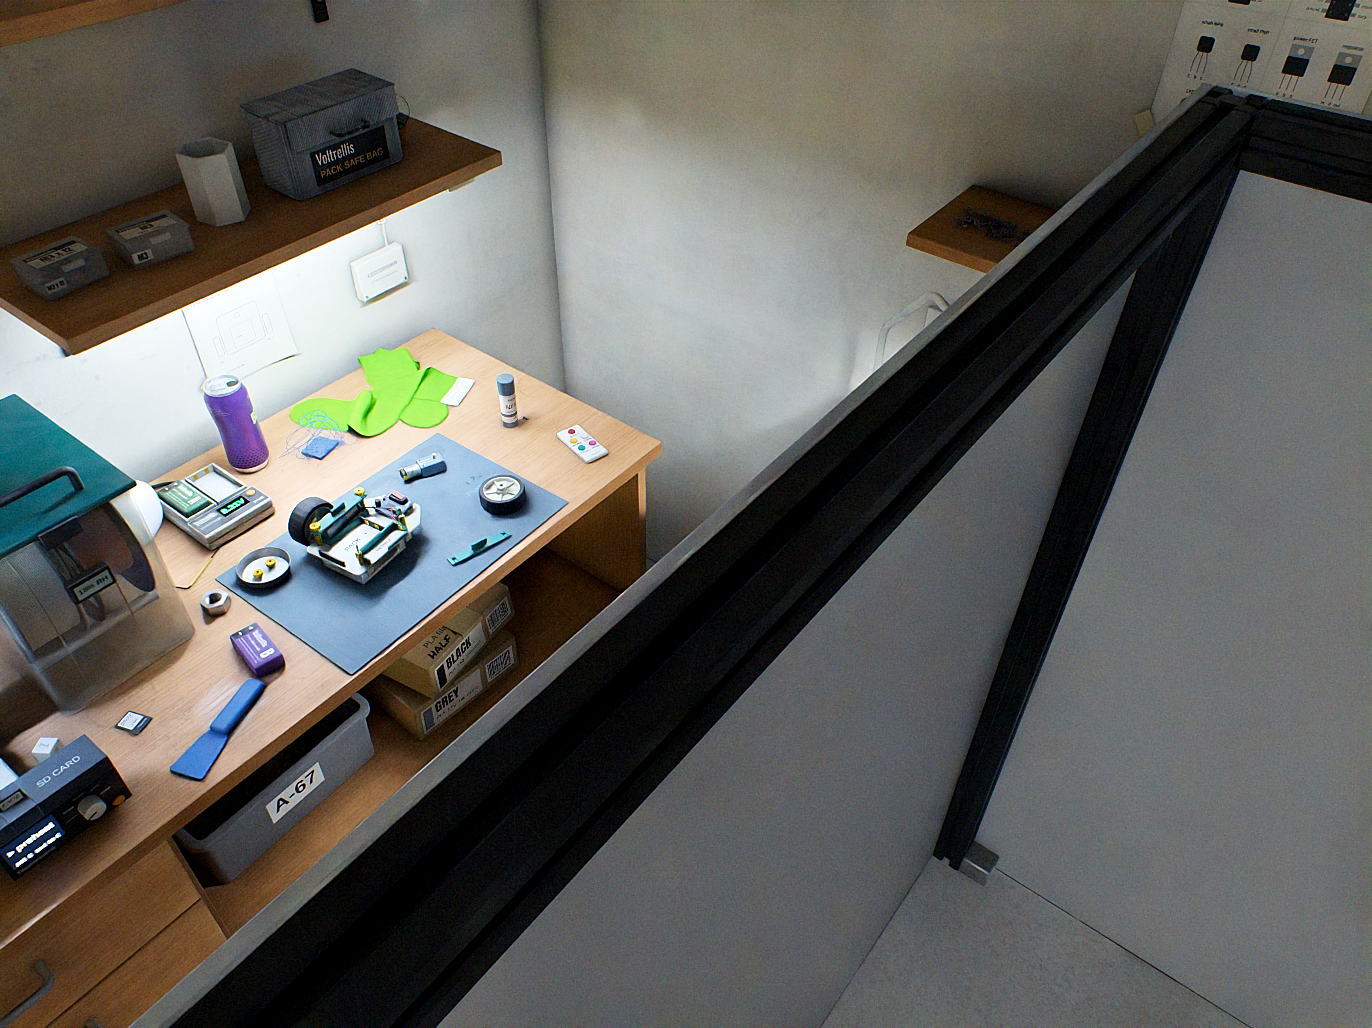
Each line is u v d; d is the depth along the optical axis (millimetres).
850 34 1421
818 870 654
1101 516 784
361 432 1590
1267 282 623
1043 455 658
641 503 1700
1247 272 627
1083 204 475
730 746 407
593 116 1791
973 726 940
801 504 324
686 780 383
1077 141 1310
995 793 1037
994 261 1266
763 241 1706
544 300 2082
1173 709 841
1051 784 979
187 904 1211
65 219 1289
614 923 387
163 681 1247
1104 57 1239
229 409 1447
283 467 1543
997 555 679
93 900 1092
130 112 1295
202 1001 206
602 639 277
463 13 1628
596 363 2153
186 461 1576
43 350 1336
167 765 1161
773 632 304
